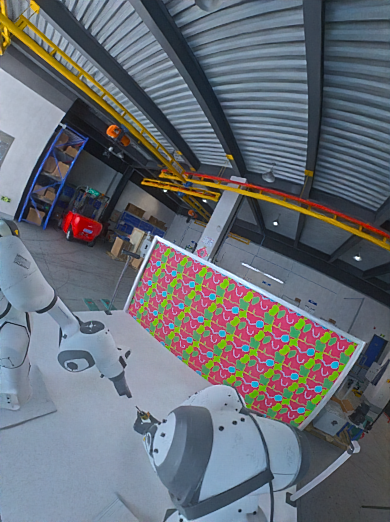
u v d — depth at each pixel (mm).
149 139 6300
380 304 6969
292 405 891
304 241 9392
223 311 1252
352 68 1125
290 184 5019
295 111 2549
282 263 10339
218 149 5284
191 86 2571
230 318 1219
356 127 1976
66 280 2994
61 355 347
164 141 6067
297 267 9856
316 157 3352
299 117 2583
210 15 1243
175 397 900
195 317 1340
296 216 7135
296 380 928
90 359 381
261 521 65
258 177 5588
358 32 703
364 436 1554
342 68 1212
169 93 3449
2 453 189
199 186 9661
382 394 2429
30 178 5462
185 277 1442
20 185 3638
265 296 1140
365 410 1436
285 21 991
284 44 1348
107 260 5860
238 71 2212
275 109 2766
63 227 5687
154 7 1134
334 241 6968
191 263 1440
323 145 2894
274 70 1887
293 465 110
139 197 11351
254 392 1029
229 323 1215
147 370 1031
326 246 8162
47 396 471
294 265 9964
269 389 991
